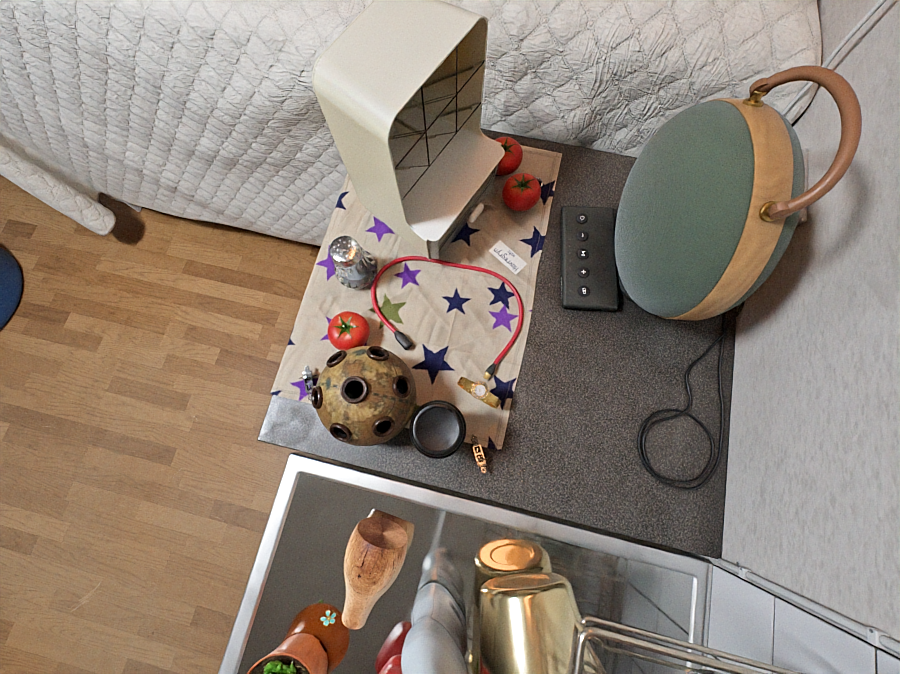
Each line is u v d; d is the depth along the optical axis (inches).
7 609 51.43
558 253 23.67
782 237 14.15
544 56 21.83
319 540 20.60
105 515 54.10
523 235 23.97
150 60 28.80
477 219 24.29
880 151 16.03
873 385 14.19
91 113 38.10
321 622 19.67
